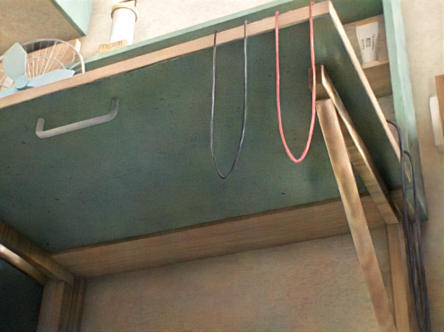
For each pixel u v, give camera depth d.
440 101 1.052
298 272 1.485
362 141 1.214
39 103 1.164
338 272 1.448
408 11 1.697
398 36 1.553
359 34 1.645
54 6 2.071
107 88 1.126
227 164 1.292
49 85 1.153
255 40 1.025
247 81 1.100
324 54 1.044
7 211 1.465
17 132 1.233
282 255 1.521
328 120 1.063
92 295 1.682
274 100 1.136
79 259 1.623
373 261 1.118
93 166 1.314
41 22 2.125
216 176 1.327
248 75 1.088
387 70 1.520
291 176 1.317
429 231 1.409
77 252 1.594
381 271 1.410
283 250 1.525
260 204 1.405
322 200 1.390
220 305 1.525
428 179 1.464
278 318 1.454
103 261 1.627
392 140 1.228
